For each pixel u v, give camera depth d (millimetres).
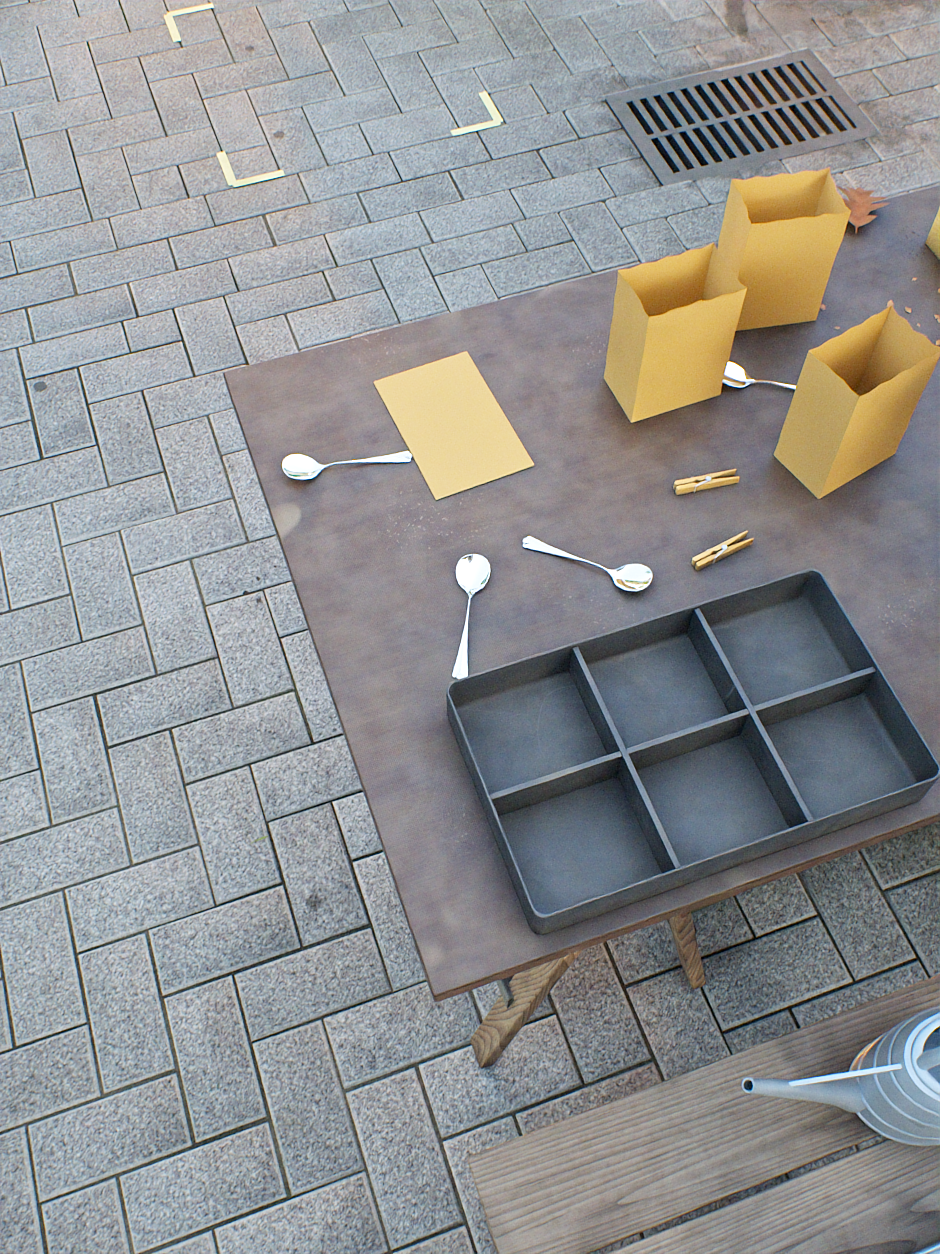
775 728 1171
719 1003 1787
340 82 2940
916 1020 1128
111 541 2231
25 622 2141
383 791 1144
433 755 1163
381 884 1886
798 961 1818
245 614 2146
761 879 1098
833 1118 1215
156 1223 1641
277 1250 1622
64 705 2054
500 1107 1714
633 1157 1198
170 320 2524
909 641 1225
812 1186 1183
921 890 1873
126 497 2283
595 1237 1161
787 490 1326
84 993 1806
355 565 1278
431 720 1182
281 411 1390
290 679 2078
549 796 1127
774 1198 1178
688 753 1158
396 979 1809
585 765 1101
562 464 1347
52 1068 1746
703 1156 1198
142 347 2486
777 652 1215
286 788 1971
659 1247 1156
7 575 2193
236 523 2250
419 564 1278
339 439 1368
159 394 2418
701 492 1325
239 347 2485
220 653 2106
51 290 2577
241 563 2204
